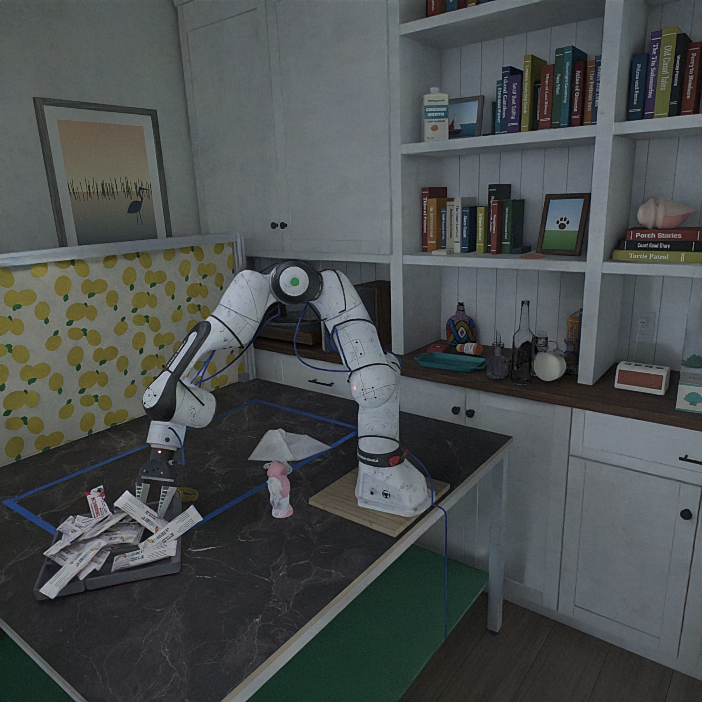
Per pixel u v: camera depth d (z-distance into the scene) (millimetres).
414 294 2377
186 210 2910
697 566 1729
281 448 1869
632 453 1772
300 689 1628
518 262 1979
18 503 1600
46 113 2302
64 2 2312
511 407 1983
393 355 1508
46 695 1641
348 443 1905
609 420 1785
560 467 1925
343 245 2402
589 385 1923
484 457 1767
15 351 1821
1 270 1756
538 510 2022
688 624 1788
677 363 2037
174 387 1291
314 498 1531
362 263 2789
